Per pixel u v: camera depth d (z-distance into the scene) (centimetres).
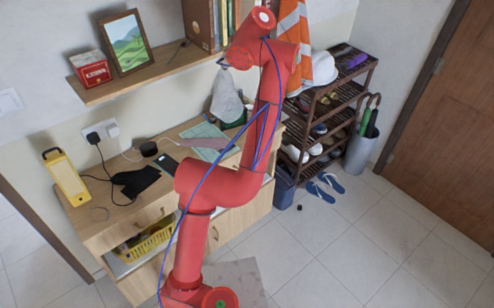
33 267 196.1
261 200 201.3
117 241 130.4
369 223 224.7
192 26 122.2
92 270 184.2
